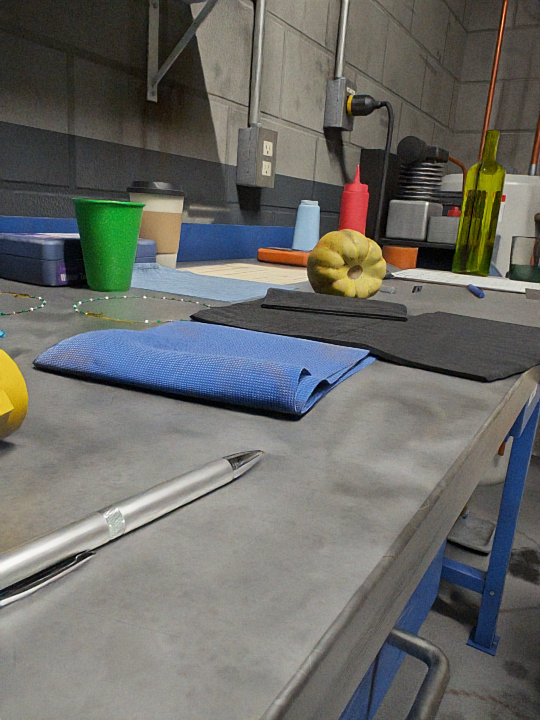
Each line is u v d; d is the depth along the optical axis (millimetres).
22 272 680
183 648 136
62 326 469
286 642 140
